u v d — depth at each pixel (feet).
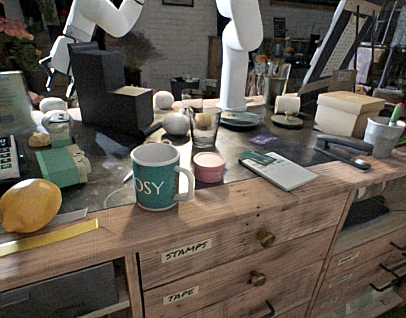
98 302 1.427
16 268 1.100
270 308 2.156
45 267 1.114
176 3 11.022
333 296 2.802
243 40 2.748
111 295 1.445
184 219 1.424
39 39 8.899
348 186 1.835
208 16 11.859
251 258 1.850
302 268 2.241
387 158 2.247
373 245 2.645
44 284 1.233
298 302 2.514
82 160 1.674
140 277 1.536
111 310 1.501
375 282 3.165
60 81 8.939
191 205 1.538
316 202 1.875
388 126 2.098
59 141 1.860
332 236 2.208
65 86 9.132
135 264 1.416
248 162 2.008
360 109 2.389
